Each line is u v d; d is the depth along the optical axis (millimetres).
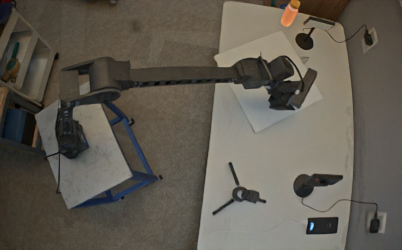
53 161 944
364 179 854
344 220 892
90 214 1593
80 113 988
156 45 1854
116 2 1948
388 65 743
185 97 1769
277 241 880
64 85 498
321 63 1033
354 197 904
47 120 981
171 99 1765
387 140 736
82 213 1592
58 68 1818
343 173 933
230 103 989
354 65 1005
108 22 1903
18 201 1590
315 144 958
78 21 1912
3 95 975
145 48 1849
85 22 1908
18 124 1205
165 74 590
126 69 542
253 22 1070
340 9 1075
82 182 930
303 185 906
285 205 909
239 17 1074
